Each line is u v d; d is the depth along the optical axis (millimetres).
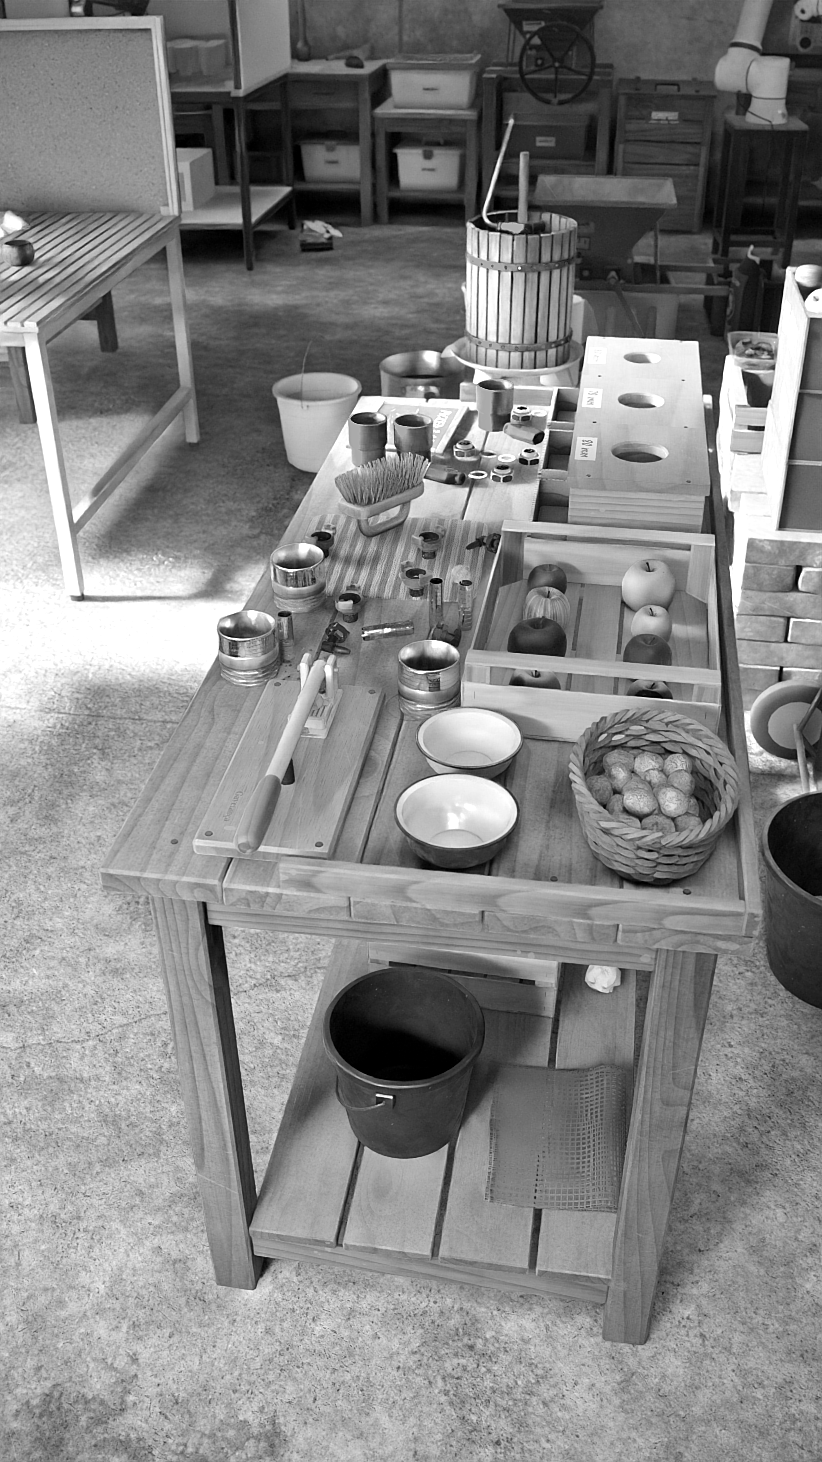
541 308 3606
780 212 6448
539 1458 1603
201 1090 1564
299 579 1759
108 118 3894
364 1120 1777
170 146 3888
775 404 2962
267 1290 1804
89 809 2737
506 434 2345
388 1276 1822
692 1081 1419
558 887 1262
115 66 3805
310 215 7399
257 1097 2093
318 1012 2047
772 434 2951
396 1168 1799
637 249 6681
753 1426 1631
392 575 1883
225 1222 1715
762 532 2805
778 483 2794
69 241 3742
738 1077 2117
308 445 4154
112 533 3866
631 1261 1621
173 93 5918
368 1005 1868
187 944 1424
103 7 6634
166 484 4167
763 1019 2223
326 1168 1800
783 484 2747
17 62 3837
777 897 2181
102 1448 1615
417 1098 1712
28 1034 2209
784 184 6370
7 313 3131
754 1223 1885
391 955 2017
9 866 2583
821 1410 1647
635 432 1948
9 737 2966
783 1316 1760
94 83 3841
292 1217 1734
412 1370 1703
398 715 1581
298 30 7203
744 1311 1768
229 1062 1560
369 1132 1790
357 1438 1627
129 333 5536
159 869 1344
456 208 7517
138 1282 1815
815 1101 2072
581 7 6437
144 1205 1922
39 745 2938
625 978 2103
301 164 7620
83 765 2871
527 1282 1699
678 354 2259
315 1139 1842
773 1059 2148
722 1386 1678
